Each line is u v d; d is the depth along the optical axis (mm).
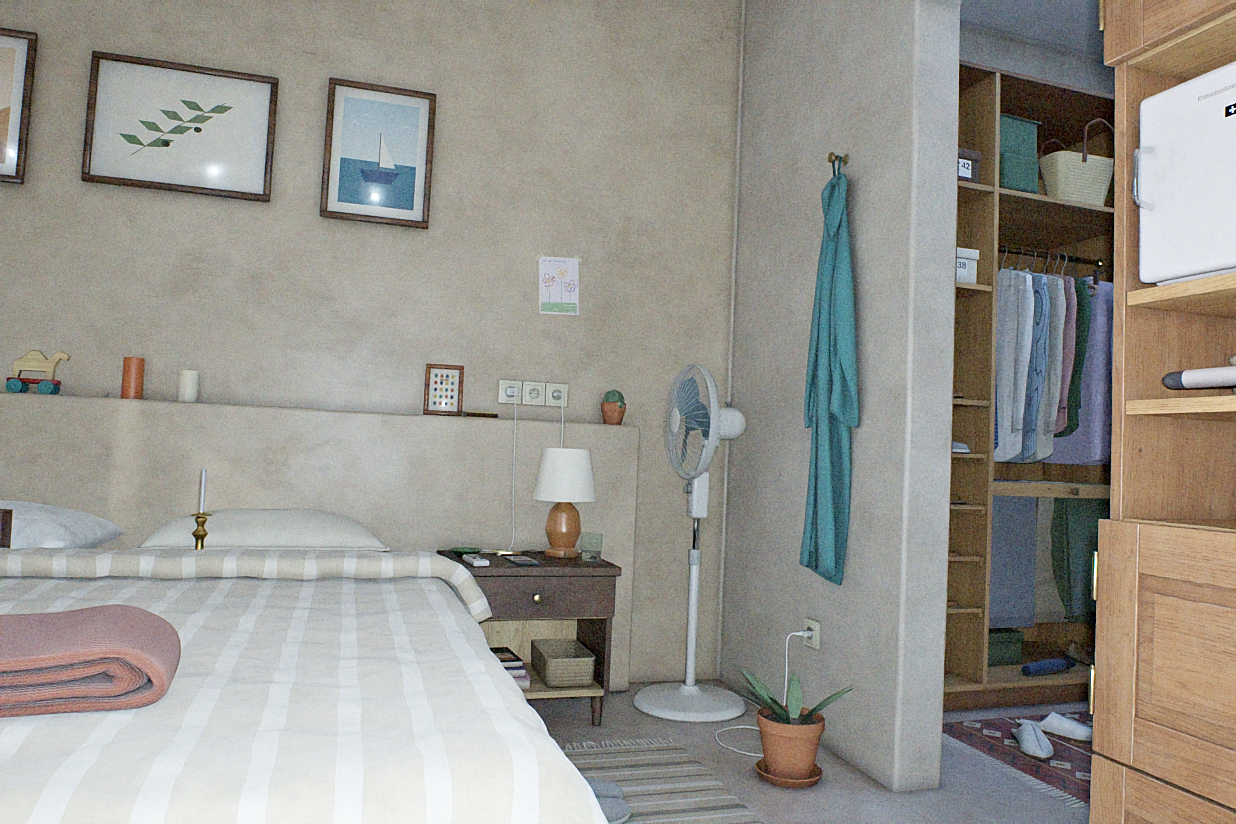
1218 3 1023
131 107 2691
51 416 2515
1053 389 3195
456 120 3033
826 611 2578
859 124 2552
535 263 3106
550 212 3129
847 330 2481
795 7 2980
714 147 3339
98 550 1899
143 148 2700
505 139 3086
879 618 2322
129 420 2579
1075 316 3197
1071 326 3205
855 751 2390
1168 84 1201
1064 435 3315
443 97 3021
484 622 2881
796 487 2794
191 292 2752
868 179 2492
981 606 2984
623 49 3236
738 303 3298
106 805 747
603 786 2064
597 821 869
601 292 3179
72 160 2656
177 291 2740
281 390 2828
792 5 3002
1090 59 3950
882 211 2416
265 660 1252
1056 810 2122
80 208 2660
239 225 2803
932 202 2302
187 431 2628
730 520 3258
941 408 2289
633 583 3183
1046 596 3329
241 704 1038
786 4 3046
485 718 1003
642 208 3239
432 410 2897
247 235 2810
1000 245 3377
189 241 2755
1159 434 1174
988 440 3000
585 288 3161
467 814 815
